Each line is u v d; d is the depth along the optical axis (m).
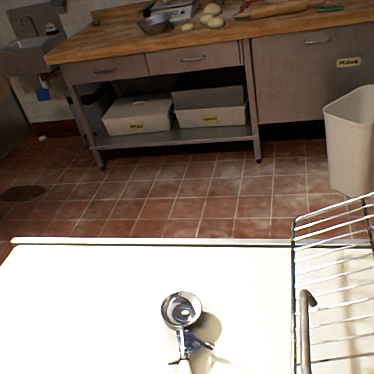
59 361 0.644
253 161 2.631
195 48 2.179
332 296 0.644
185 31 2.172
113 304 0.719
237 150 2.783
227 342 0.614
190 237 2.148
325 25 1.949
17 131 3.578
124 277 0.768
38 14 3.034
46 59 2.375
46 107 3.566
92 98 2.986
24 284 0.806
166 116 2.675
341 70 2.092
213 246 0.795
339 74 2.107
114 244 0.854
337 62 2.071
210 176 2.586
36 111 3.616
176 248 0.805
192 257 0.776
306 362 0.441
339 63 2.072
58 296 0.761
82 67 2.390
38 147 3.469
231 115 2.577
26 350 0.674
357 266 0.682
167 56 2.239
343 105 2.083
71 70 2.418
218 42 2.133
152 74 2.338
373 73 2.069
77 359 0.641
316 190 2.263
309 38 2.027
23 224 2.556
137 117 2.715
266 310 0.646
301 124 2.904
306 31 2.010
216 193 2.424
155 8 2.455
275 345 0.594
